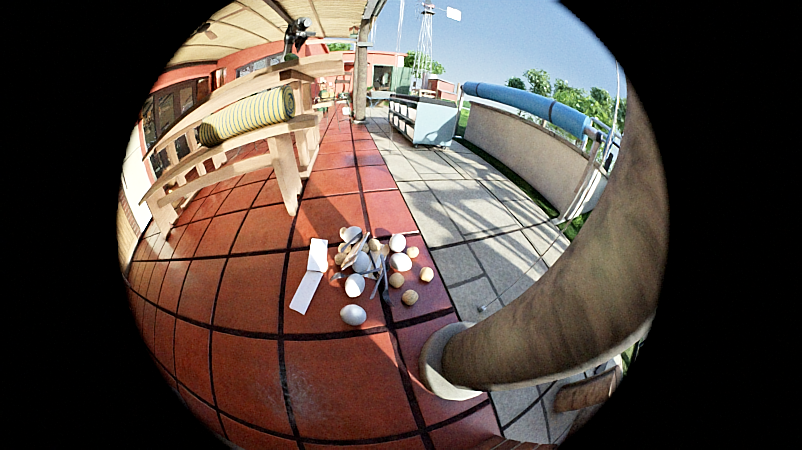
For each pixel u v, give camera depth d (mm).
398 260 571
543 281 146
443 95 5129
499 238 764
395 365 371
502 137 1573
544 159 1116
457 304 519
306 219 763
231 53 1124
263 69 406
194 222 647
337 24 1467
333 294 518
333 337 416
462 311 499
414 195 967
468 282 583
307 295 491
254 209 788
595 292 59
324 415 226
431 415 250
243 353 290
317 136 1542
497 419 197
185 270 398
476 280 589
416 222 804
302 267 576
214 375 164
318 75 924
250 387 212
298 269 567
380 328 455
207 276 436
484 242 738
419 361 372
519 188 1247
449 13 3522
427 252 678
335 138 1753
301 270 566
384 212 839
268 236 661
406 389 319
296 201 809
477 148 1954
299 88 695
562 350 74
